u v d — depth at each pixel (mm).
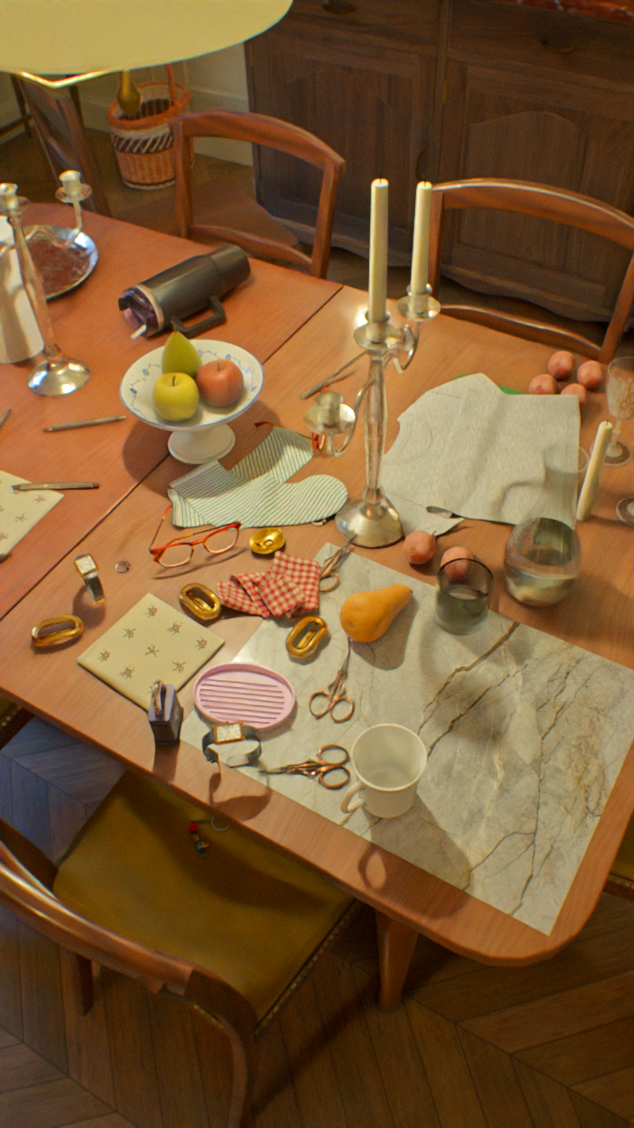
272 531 1347
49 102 2105
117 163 3867
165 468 1459
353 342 1672
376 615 1175
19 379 1628
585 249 2720
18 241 1415
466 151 2711
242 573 1286
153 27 872
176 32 883
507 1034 1576
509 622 1236
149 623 1242
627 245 1631
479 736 1121
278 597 1242
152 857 1327
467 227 2880
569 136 2517
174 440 1489
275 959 1238
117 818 1372
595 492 1316
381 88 2714
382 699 1161
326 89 2807
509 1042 1568
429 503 1368
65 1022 1608
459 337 1674
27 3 858
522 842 1029
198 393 1388
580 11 2269
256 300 1773
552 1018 1591
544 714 1139
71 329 1727
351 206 3053
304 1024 1598
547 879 999
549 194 1652
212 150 3855
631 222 1603
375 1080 1534
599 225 1642
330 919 1293
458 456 1435
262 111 2977
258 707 1153
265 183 3169
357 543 1333
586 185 2586
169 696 1106
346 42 2665
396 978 1444
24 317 1616
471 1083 1526
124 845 1339
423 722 1137
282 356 1649
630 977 1633
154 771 1102
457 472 1412
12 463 1478
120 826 1360
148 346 1682
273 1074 1545
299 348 1664
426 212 1114
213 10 893
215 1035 1589
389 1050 1565
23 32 868
